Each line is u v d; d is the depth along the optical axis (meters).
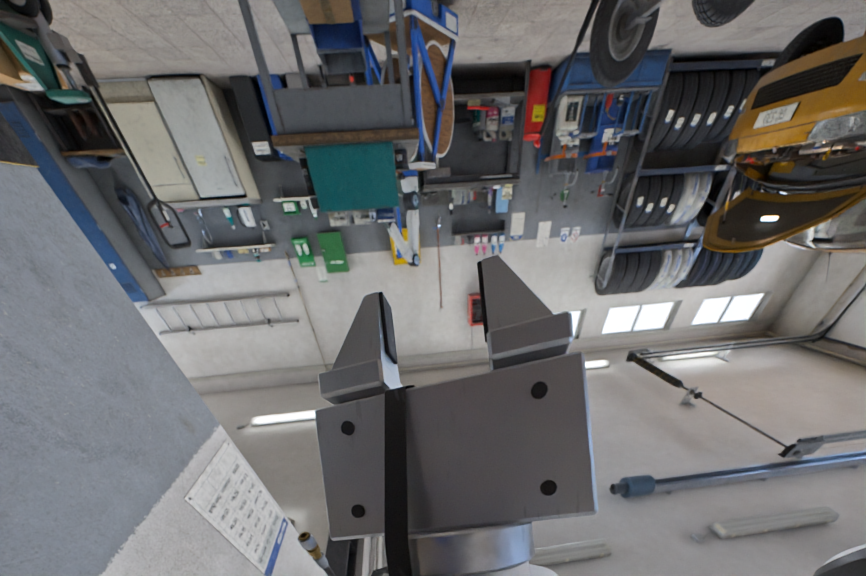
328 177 1.560
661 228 4.860
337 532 0.125
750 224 3.057
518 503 0.107
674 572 2.522
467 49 2.889
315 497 3.435
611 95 3.411
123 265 3.957
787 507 2.970
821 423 3.983
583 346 6.133
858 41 2.017
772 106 2.439
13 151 0.449
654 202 4.150
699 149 4.247
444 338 5.640
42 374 0.450
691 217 4.391
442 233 4.527
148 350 0.641
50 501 0.438
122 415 0.564
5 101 2.972
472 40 2.741
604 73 2.209
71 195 3.465
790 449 3.251
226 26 2.310
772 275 5.632
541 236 4.719
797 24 2.860
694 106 3.544
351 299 4.981
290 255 4.469
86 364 0.513
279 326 5.122
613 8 2.017
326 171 1.544
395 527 0.102
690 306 5.842
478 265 0.116
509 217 4.499
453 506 0.113
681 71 3.453
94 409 0.516
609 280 4.813
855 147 2.416
